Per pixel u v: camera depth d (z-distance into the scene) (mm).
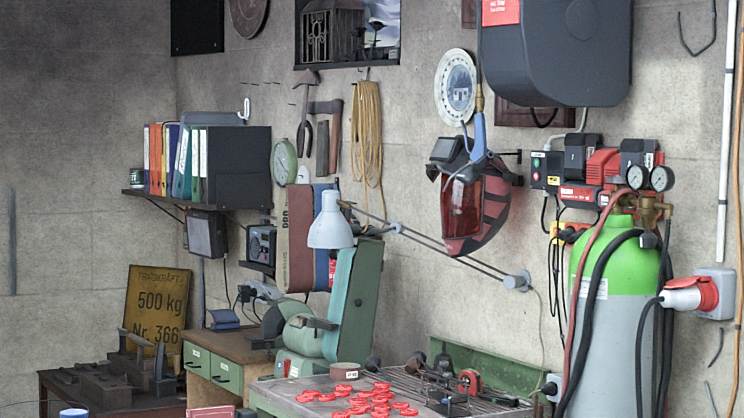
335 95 4588
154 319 5881
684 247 3018
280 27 4984
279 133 5024
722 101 2894
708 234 2946
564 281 3433
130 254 5990
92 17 5813
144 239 6020
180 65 5982
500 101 3625
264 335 4470
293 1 4873
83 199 5855
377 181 4298
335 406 3436
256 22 5128
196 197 5059
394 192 4232
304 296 4870
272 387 3665
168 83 6022
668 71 3048
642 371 2903
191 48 5766
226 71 5486
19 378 5766
